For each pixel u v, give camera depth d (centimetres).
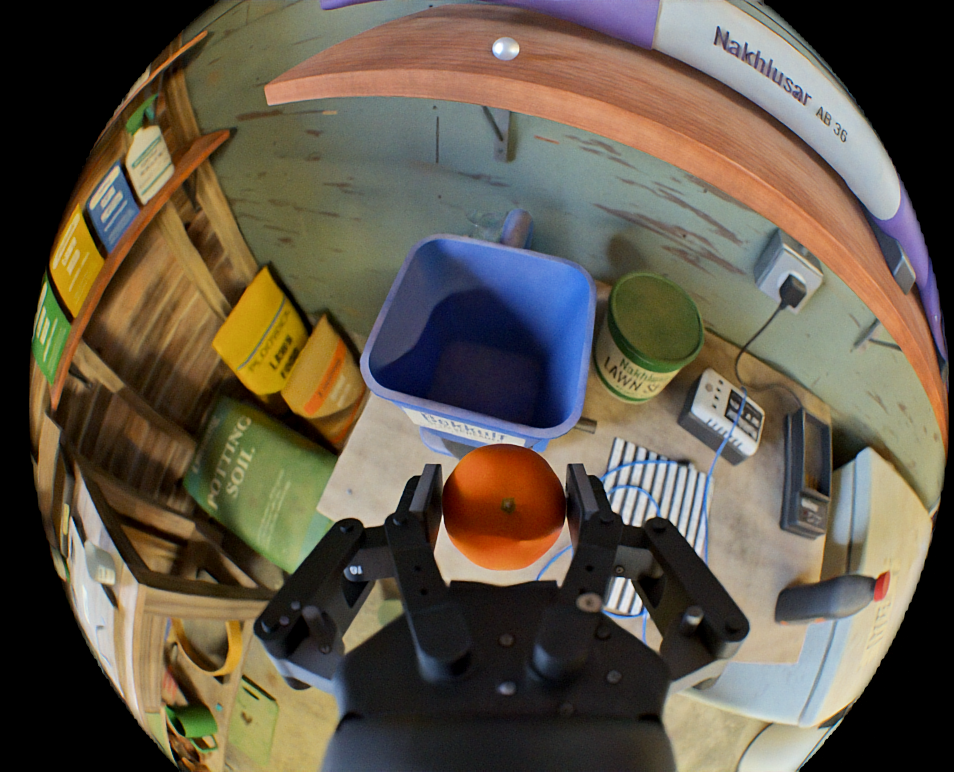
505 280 37.7
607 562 9.9
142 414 72.9
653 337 43.3
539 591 9.9
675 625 8.7
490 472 15.1
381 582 114.8
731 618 7.5
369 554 12.1
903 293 12.4
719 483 48.9
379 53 17.8
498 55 16.2
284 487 87.9
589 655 7.7
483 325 43.4
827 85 7.2
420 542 11.7
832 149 11.6
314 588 9.5
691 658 7.5
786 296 39.2
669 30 12.6
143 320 72.0
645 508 47.4
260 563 113.3
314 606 9.1
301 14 31.0
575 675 7.1
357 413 132.4
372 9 31.2
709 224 45.3
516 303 39.7
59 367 28.9
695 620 8.0
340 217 75.3
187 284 86.3
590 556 10.2
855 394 49.4
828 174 17.5
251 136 58.8
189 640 78.3
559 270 35.2
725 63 12.5
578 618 7.9
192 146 52.5
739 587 42.5
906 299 12.5
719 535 45.8
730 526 46.3
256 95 48.3
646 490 48.4
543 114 16.1
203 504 87.9
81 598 23.4
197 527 97.7
